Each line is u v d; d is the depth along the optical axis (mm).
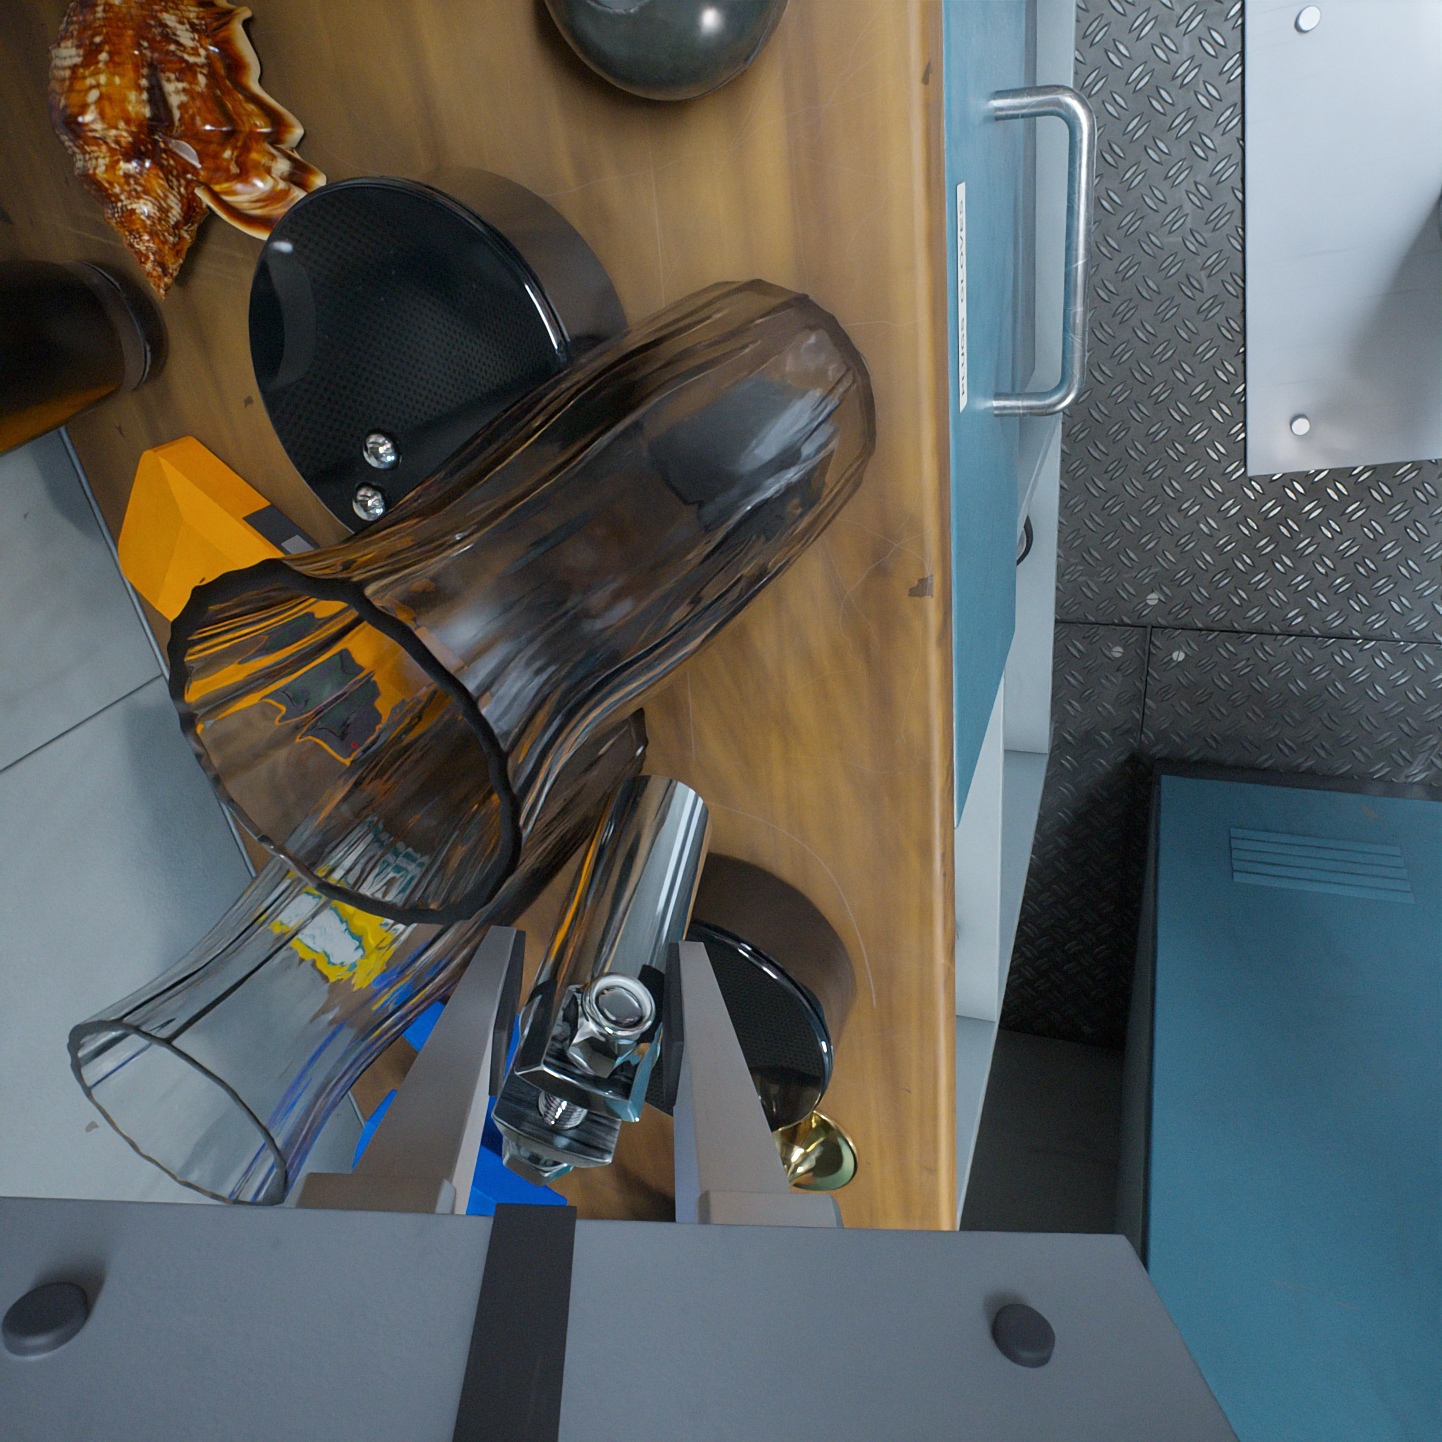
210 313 378
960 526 368
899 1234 110
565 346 292
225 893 537
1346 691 1146
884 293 295
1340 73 872
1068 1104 1453
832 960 413
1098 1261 111
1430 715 1127
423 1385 86
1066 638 1228
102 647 461
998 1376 95
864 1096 473
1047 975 1497
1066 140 904
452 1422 83
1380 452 1005
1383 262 928
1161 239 990
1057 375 1005
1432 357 951
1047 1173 1363
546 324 285
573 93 296
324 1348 87
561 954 196
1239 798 1100
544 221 302
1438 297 927
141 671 481
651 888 213
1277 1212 697
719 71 244
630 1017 172
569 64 292
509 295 283
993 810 767
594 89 293
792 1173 490
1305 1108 764
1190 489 1096
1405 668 1111
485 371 298
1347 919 929
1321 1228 684
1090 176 373
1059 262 955
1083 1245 113
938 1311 101
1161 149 953
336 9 307
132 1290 90
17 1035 437
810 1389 91
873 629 350
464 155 316
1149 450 1091
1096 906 1407
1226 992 870
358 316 303
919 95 268
